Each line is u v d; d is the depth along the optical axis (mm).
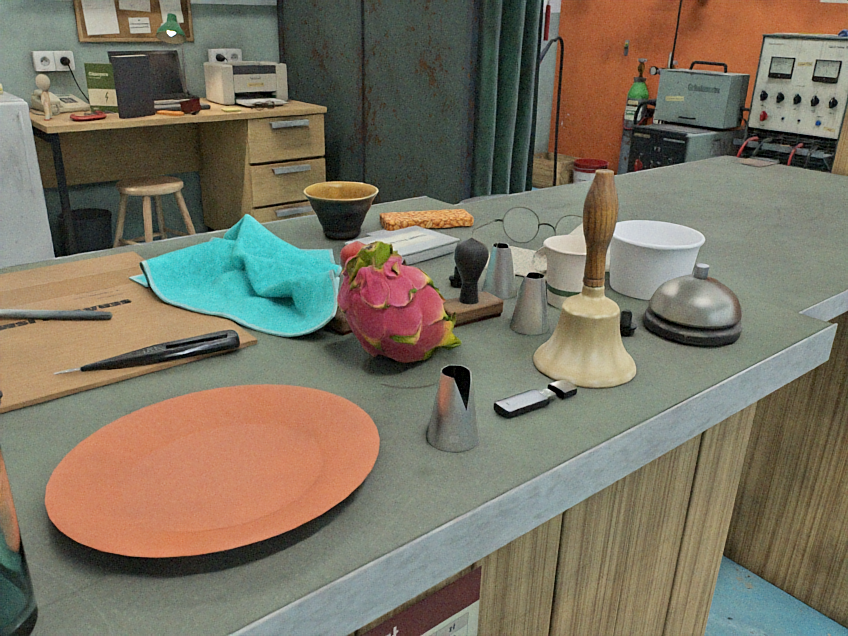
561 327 585
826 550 1594
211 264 760
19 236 3064
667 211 1123
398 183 3562
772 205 1175
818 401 1533
